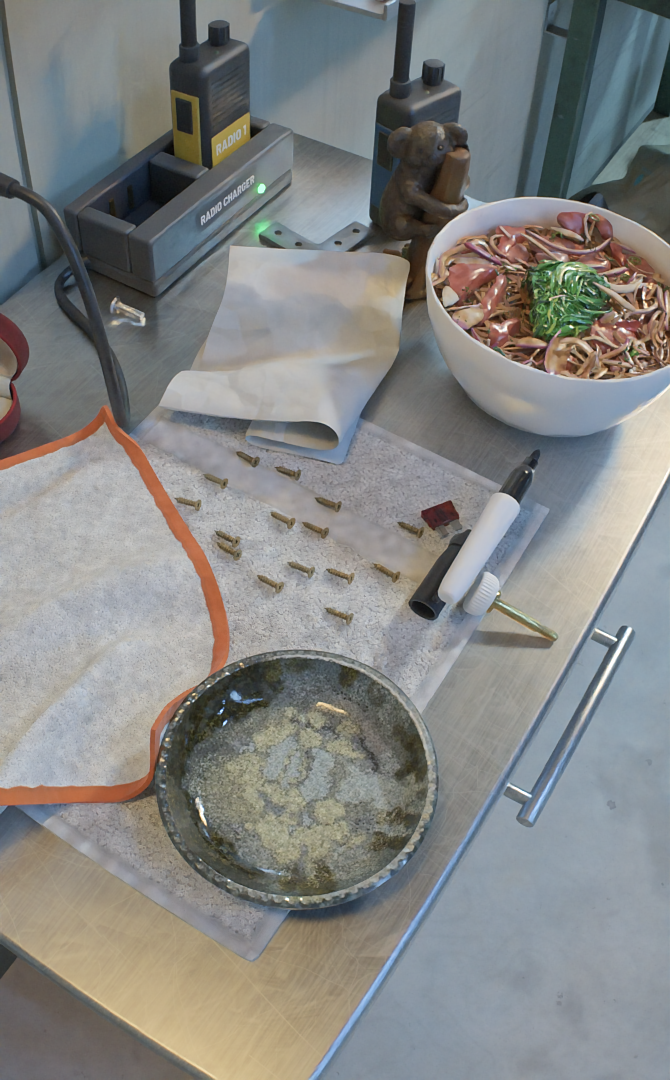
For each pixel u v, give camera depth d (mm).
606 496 608
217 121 697
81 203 680
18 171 654
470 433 632
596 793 1458
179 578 538
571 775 1475
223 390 608
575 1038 1236
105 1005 420
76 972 428
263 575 558
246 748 485
